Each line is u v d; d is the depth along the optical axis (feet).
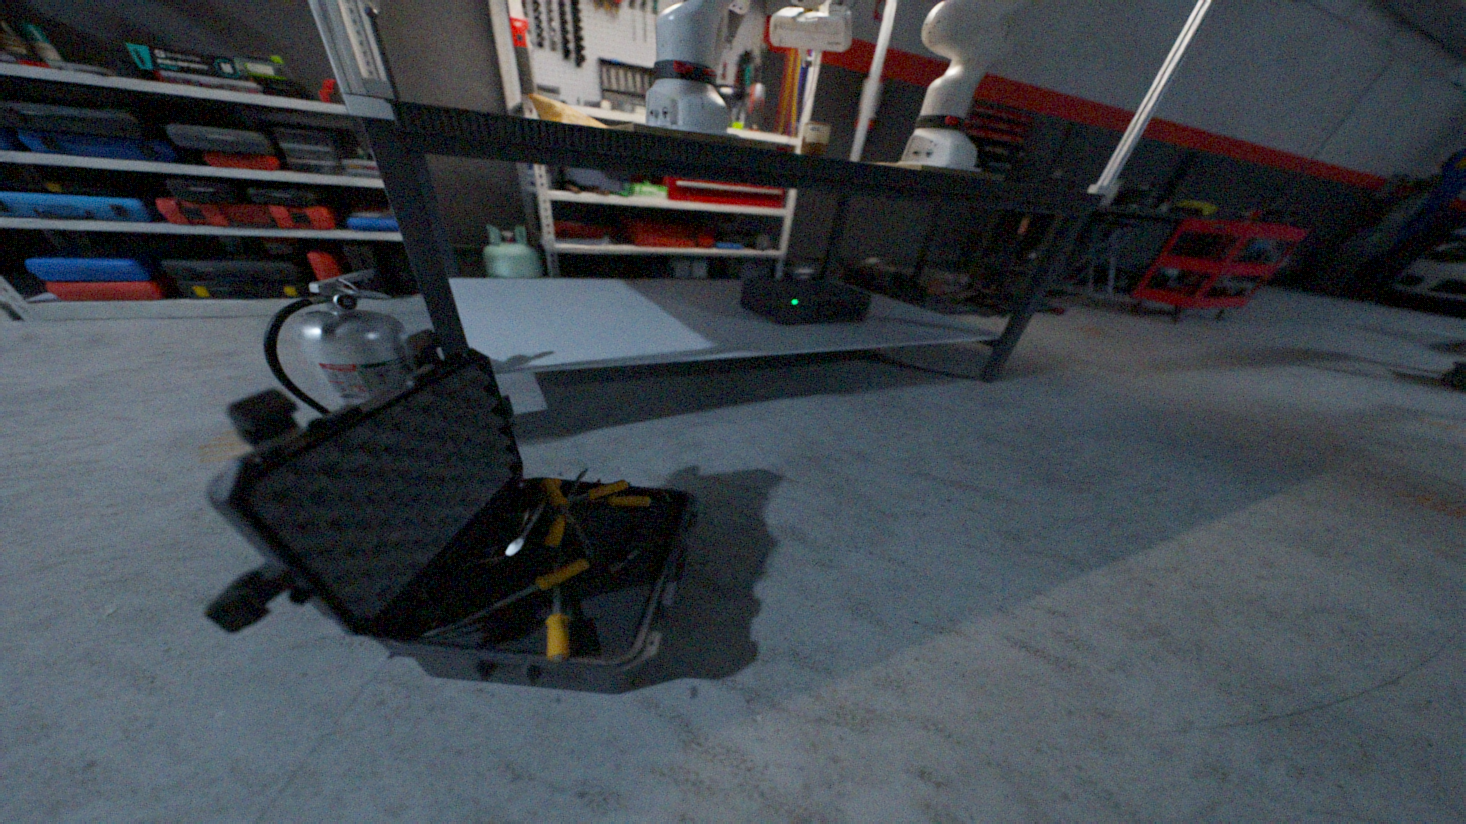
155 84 4.710
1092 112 11.932
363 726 1.928
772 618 2.587
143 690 1.979
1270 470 4.740
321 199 5.962
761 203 8.069
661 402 4.942
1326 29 13.247
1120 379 7.032
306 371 4.877
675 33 2.894
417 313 6.970
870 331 5.695
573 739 1.952
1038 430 5.128
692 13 2.837
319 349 2.918
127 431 3.646
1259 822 1.895
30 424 3.618
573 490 2.736
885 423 4.953
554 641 1.862
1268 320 13.063
